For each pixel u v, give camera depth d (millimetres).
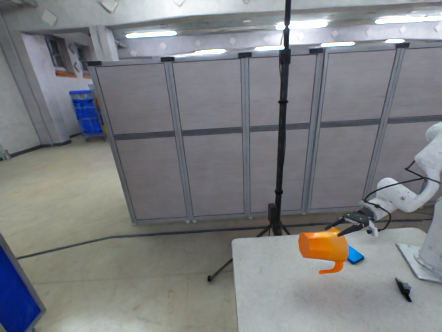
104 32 5458
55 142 6546
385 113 1947
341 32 10337
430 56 1776
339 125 1979
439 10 8690
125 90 1811
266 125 1962
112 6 5193
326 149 2075
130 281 1673
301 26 9312
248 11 5379
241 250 963
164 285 1621
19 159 5327
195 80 1796
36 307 1293
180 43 10324
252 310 702
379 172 2191
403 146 2085
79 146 6348
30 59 5659
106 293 1583
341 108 1923
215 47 10432
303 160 2113
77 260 1920
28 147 6048
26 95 5930
